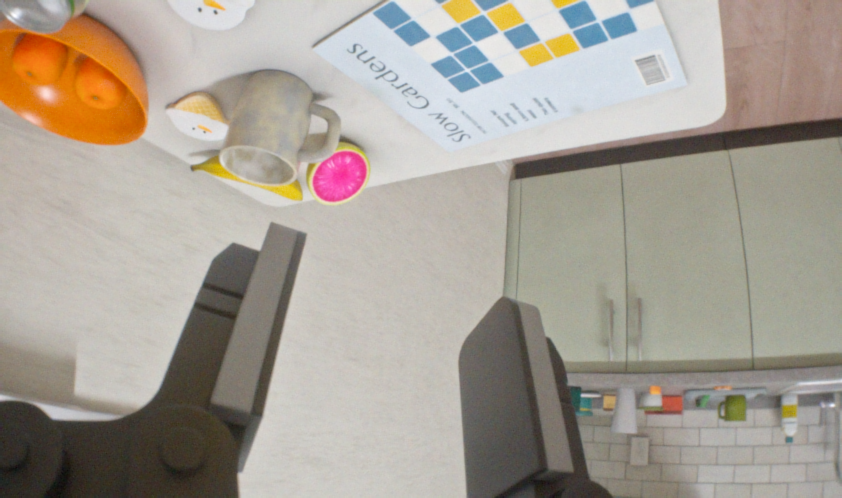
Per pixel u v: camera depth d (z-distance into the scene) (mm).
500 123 479
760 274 1239
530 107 446
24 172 474
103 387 544
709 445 1602
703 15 301
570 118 459
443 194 1391
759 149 1348
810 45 1013
